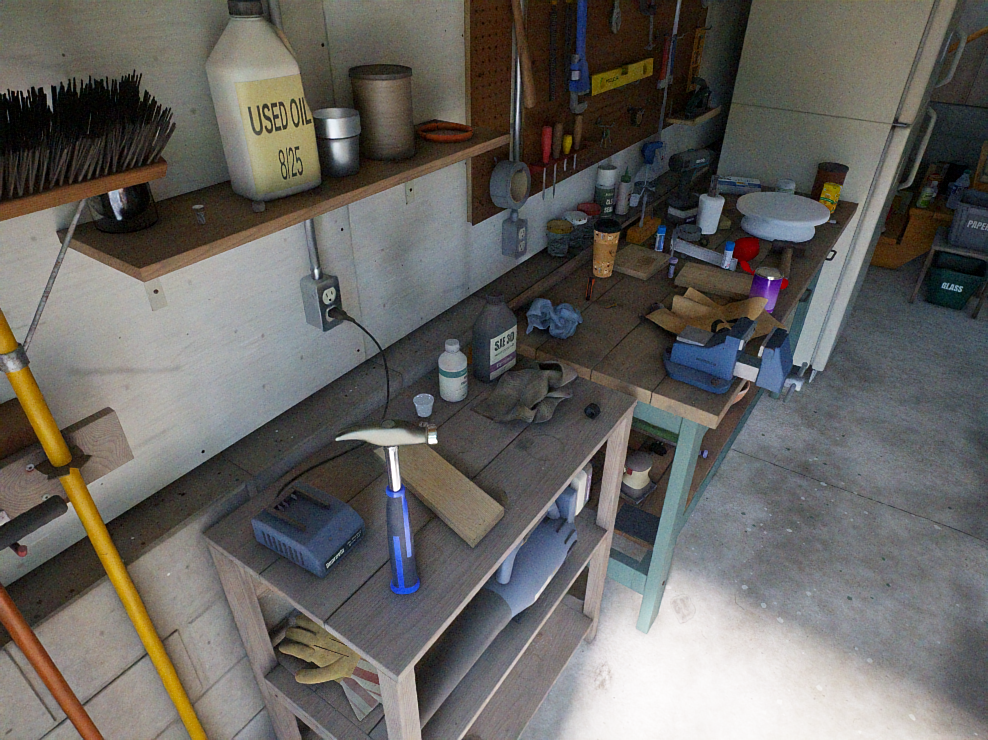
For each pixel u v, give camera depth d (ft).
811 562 7.165
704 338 4.890
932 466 8.498
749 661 6.175
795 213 7.110
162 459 3.661
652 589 6.035
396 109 3.596
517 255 5.915
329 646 4.313
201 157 3.257
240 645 4.259
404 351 5.009
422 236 4.933
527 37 5.080
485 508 3.700
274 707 4.505
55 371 3.013
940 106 14.868
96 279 3.028
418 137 4.175
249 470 3.883
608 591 6.817
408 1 4.041
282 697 4.239
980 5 13.673
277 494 3.824
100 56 2.736
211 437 3.898
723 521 7.654
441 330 5.281
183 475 3.840
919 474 8.367
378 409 4.565
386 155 3.712
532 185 5.882
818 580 6.965
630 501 6.676
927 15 7.174
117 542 3.415
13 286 2.752
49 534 3.253
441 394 4.652
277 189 3.134
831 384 10.038
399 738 3.293
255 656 4.154
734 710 5.782
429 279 5.189
